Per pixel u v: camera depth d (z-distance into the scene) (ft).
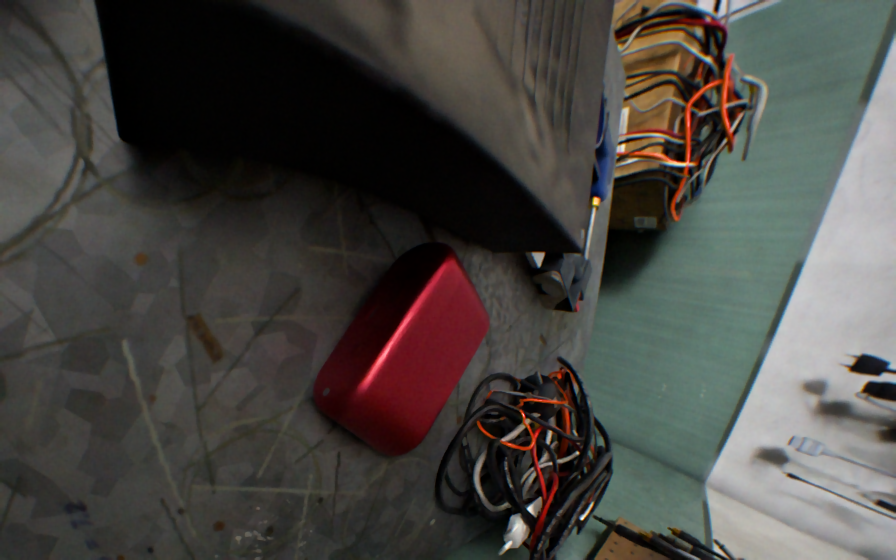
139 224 0.245
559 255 0.540
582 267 0.625
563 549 1.029
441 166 0.241
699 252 1.189
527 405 0.738
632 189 1.041
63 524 0.338
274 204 0.309
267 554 0.571
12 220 0.170
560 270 0.548
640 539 0.800
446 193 0.305
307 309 0.406
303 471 0.532
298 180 0.305
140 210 0.237
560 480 0.792
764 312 0.978
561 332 0.853
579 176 0.282
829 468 0.831
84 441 0.319
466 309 0.394
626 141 0.827
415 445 0.466
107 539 0.386
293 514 0.562
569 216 0.308
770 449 1.125
